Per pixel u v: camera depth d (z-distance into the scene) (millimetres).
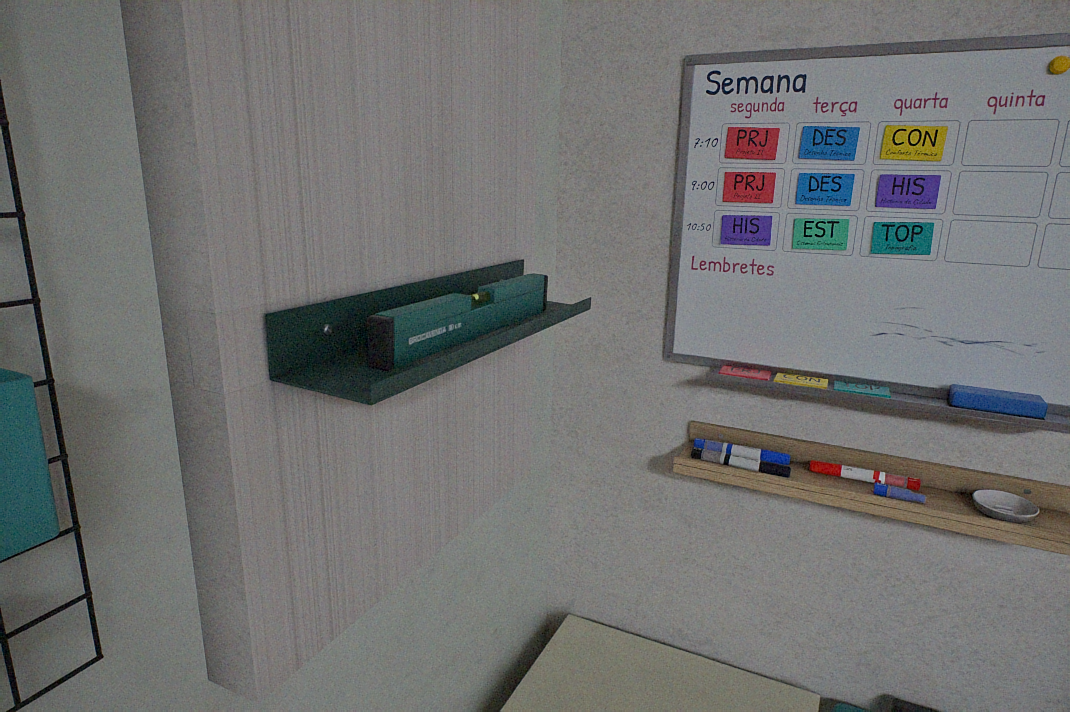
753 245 955
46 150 407
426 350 582
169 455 510
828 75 866
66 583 452
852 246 899
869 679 1031
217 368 474
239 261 474
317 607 597
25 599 430
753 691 1039
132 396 477
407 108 619
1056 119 775
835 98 869
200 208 445
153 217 467
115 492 475
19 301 382
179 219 456
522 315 742
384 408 647
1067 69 758
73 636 462
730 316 992
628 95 993
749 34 904
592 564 1210
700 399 1050
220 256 459
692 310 1015
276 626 554
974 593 937
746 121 922
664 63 960
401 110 611
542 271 1066
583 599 1236
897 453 940
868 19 841
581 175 1053
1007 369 852
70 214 424
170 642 533
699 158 961
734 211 956
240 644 538
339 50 533
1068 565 879
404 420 679
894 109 843
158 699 529
